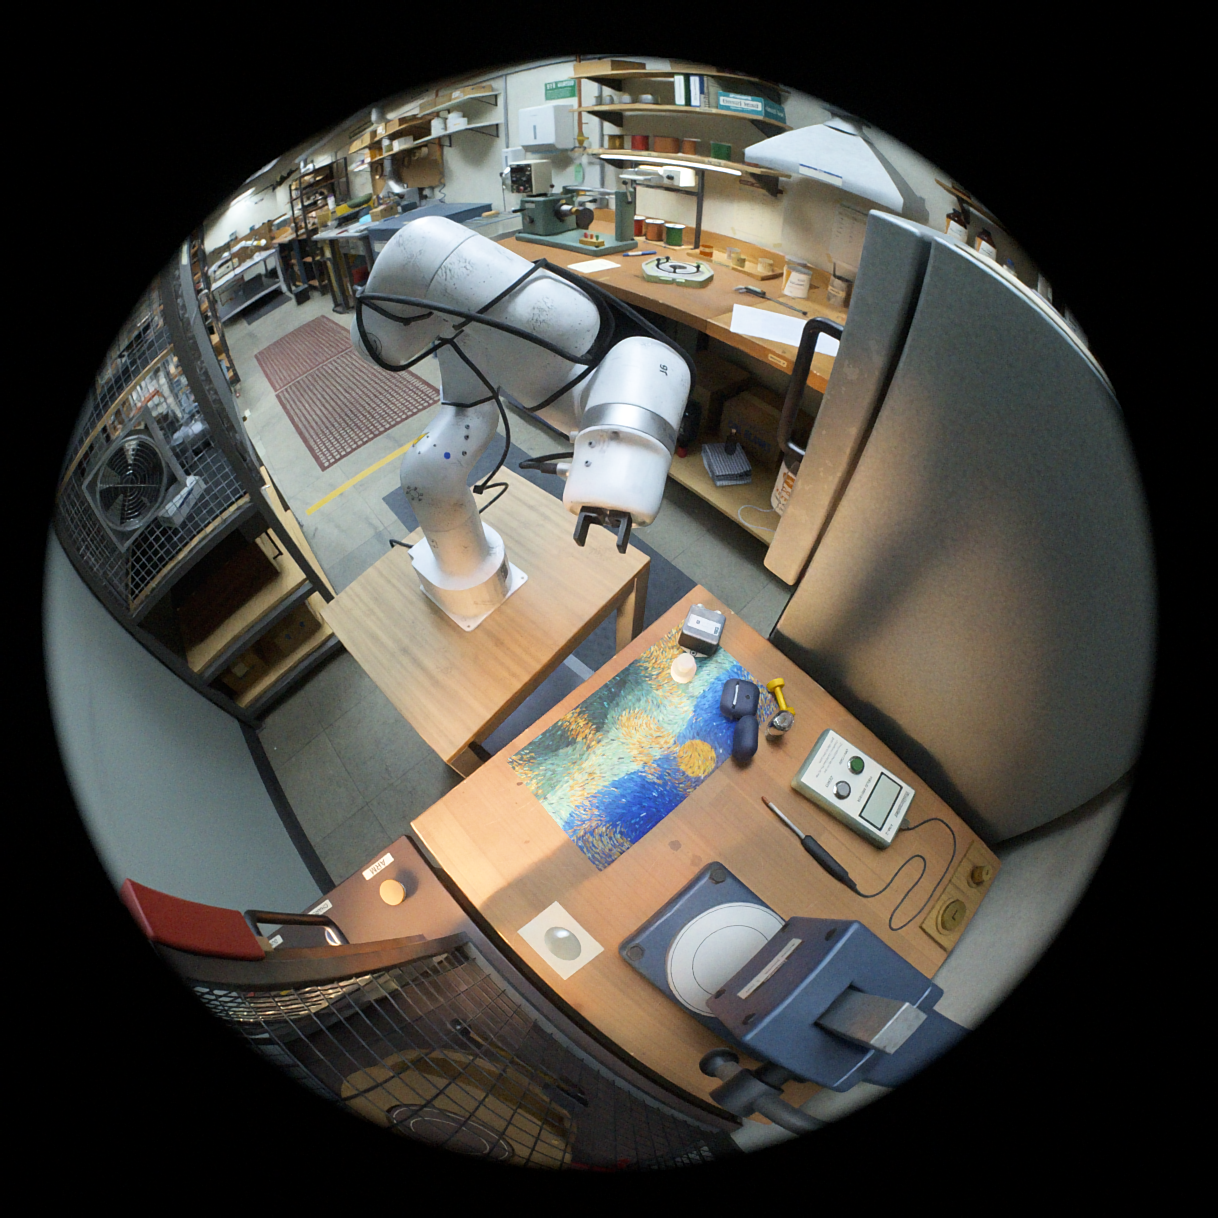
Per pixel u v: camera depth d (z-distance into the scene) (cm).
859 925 18.7
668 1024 39.7
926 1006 14.6
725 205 132.1
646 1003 41.4
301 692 146.9
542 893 48.9
